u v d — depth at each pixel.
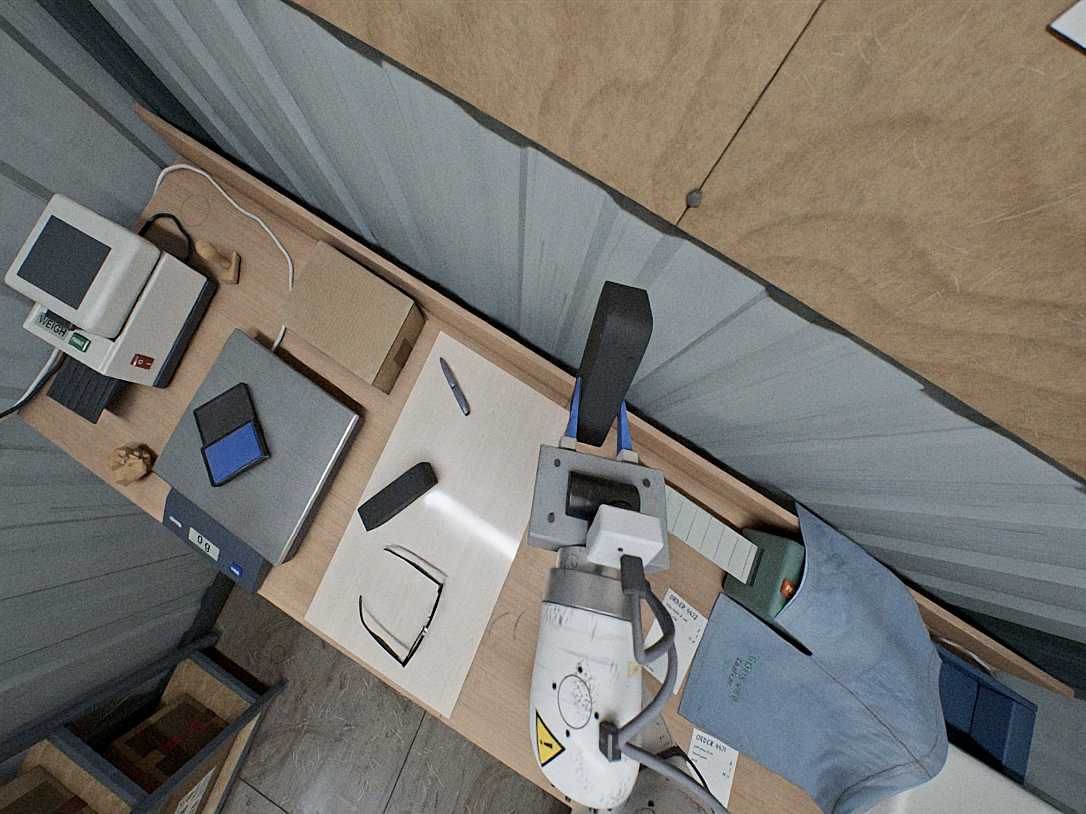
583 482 0.222
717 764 0.552
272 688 1.277
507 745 0.545
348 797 1.285
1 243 0.531
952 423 0.300
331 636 0.554
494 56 0.226
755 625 0.567
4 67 0.468
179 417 0.596
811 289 0.243
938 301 0.203
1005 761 0.502
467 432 0.611
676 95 0.189
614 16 0.175
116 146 0.609
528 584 0.582
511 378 0.629
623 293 0.253
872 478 0.429
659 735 0.202
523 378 0.632
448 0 0.212
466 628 0.565
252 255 0.644
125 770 0.953
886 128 0.154
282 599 0.561
